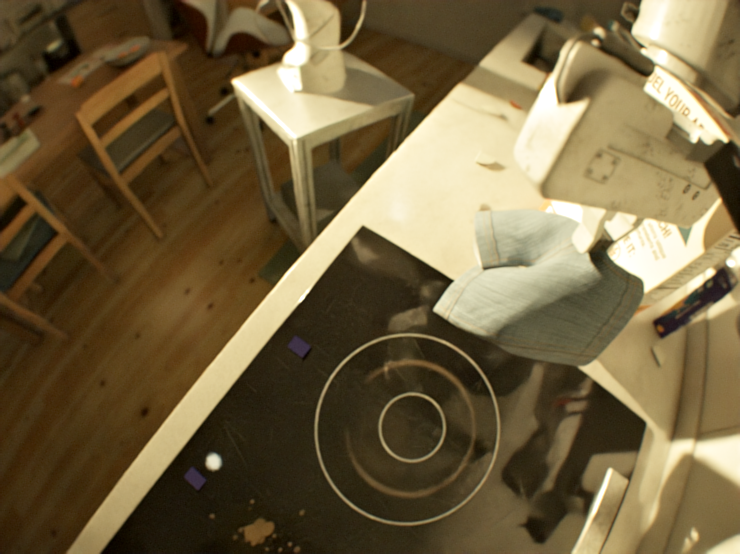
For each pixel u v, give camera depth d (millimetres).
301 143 732
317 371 353
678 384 311
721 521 128
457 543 267
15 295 970
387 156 1013
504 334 252
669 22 60
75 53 1875
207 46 1350
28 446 1059
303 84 772
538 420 315
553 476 286
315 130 721
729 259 254
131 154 1160
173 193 1611
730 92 51
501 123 541
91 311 1338
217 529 283
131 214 1570
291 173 1624
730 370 220
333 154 1338
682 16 52
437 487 295
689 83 71
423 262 405
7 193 731
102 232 1533
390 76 2043
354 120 762
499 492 286
